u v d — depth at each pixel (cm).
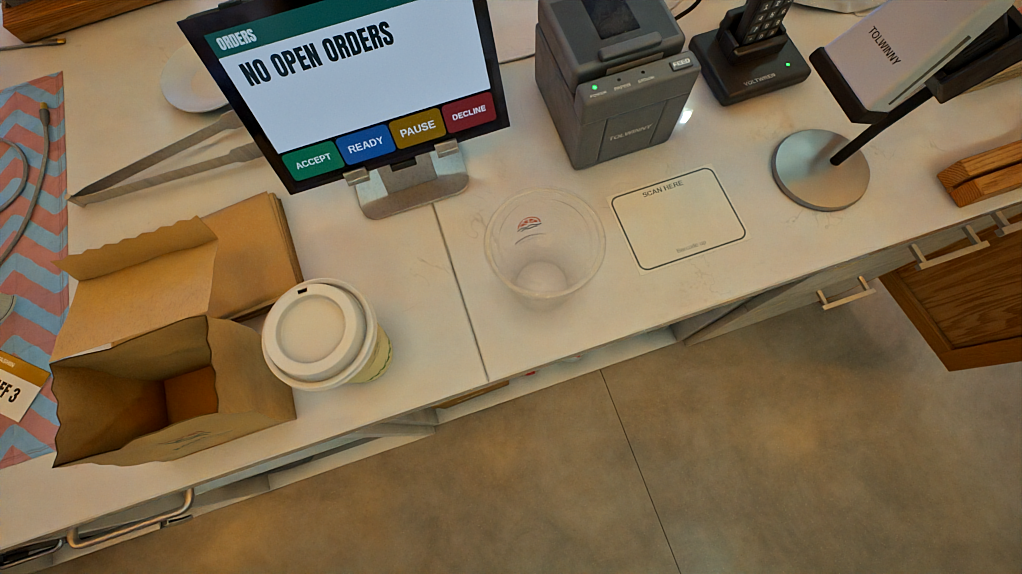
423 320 48.9
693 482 126.7
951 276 111.6
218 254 50.3
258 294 48.7
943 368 132.4
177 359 44.0
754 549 121.2
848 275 87.5
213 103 57.3
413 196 52.8
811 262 48.7
